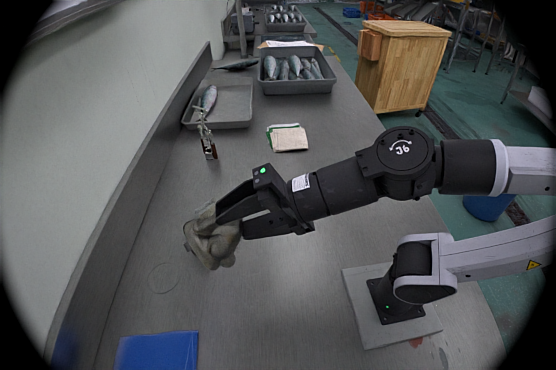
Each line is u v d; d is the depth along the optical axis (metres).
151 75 0.759
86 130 0.467
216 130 0.946
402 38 1.975
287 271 0.532
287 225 0.335
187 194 0.706
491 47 5.213
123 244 0.545
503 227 1.578
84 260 0.423
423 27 2.091
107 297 0.470
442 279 0.316
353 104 1.069
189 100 1.070
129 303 0.485
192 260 0.556
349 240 0.583
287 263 0.546
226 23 2.122
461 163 0.222
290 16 2.159
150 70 0.752
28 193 0.328
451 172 0.226
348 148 0.841
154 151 0.726
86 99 0.465
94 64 0.484
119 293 0.500
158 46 0.806
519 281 1.286
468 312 0.447
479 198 1.574
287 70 1.273
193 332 0.444
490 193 0.222
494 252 0.286
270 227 0.339
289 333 0.444
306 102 1.091
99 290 0.448
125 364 0.381
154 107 0.782
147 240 0.597
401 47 2.039
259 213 0.649
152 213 0.658
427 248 0.373
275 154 0.828
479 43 5.369
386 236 0.587
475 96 3.081
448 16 4.317
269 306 0.481
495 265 0.279
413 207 0.648
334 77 1.130
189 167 0.792
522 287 1.256
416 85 2.355
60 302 0.365
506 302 1.210
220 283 0.517
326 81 1.089
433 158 0.253
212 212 0.346
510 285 1.278
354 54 4.261
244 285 0.512
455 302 0.464
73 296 0.378
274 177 0.257
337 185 0.266
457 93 3.129
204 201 0.685
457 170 0.224
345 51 4.391
